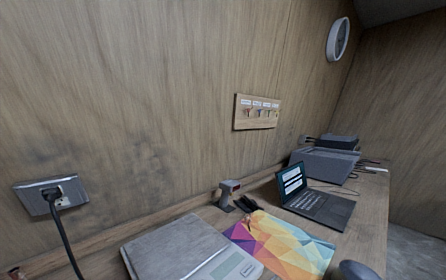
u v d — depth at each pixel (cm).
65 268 42.2
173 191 61.6
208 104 58.0
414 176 147.2
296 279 39.7
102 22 32.6
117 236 50.1
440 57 119.5
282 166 125.2
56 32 29.1
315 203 73.1
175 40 43.0
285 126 107.6
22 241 36.5
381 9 116.0
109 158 42.5
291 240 52.4
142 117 44.3
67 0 28.7
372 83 148.6
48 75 30.3
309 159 102.7
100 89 36.2
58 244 41.7
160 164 53.5
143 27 37.3
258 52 65.5
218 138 67.9
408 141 143.4
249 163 93.0
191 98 52.5
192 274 36.2
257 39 62.6
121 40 35.6
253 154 92.4
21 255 37.3
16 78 28.0
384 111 148.5
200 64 50.3
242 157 85.7
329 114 169.0
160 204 59.6
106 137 40.3
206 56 50.7
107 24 33.2
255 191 87.7
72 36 30.6
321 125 163.7
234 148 78.0
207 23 47.1
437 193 140.3
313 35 89.8
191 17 43.6
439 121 128.3
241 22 54.9
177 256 39.6
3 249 34.8
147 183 52.8
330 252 47.8
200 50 48.6
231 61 58.0
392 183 159.3
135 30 36.6
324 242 51.6
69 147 36.1
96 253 46.9
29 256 38.4
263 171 105.0
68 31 30.0
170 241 44.4
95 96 36.0
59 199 35.0
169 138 52.3
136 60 38.7
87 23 31.3
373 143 160.5
